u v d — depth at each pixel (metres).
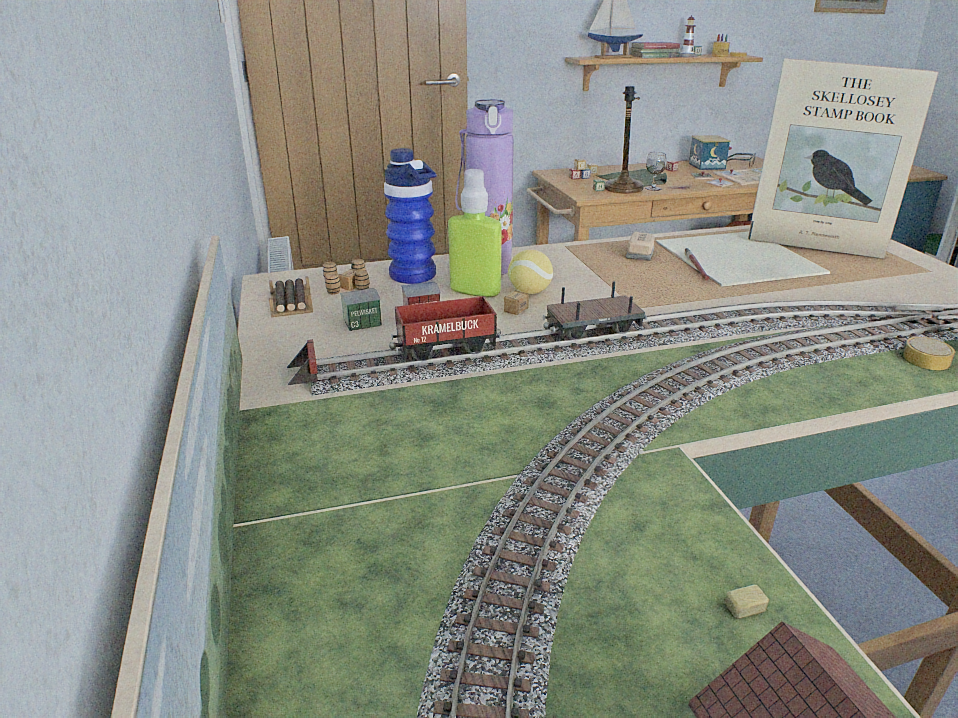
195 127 0.914
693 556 0.561
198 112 0.965
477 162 1.013
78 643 0.292
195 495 0.451
